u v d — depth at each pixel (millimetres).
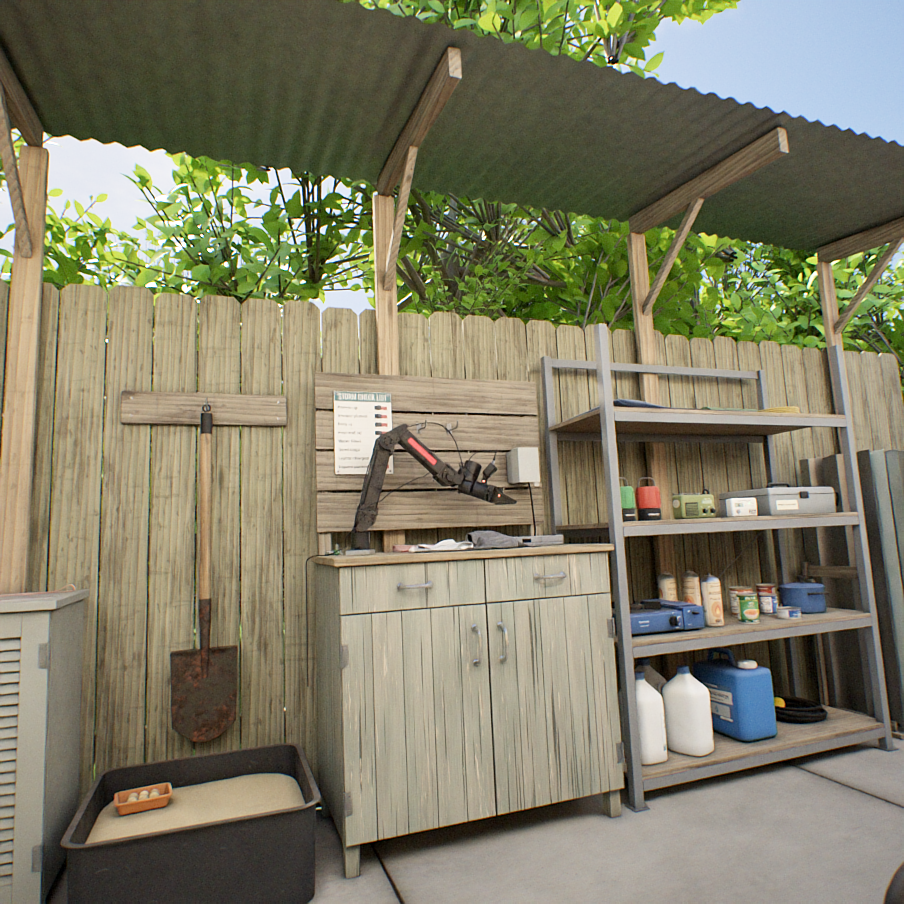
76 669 1840
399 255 5925
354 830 1659
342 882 1644
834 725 2410
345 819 1656
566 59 1802
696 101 2004
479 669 1840
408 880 1640
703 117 2110
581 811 2002
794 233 3137
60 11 1583
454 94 1981
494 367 2608
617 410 2187
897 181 2561
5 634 1525
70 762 1764
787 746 2232
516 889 1576
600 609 2005
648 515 2307
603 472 2717
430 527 2291
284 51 1766
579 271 7052
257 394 2264
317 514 2160
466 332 2587
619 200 2746
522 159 2400
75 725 1826
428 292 4463
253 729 2102
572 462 2671
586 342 2783
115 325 2136
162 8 1590
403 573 1804
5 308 2030
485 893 1565
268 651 2153
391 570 1793
